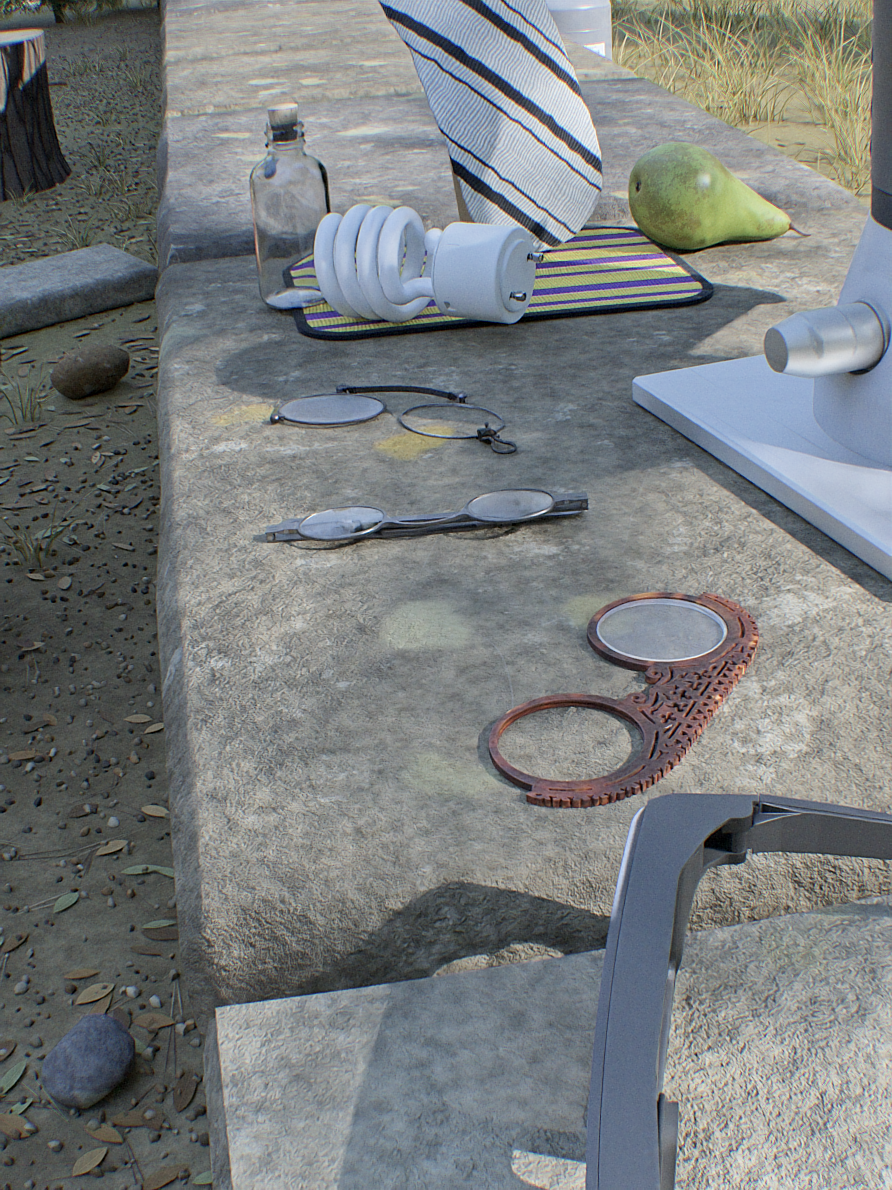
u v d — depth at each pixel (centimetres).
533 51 77.6
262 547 54.3
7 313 310.4
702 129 114.7
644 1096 26.2
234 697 45.6
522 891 38.2
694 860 32.9
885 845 33.6
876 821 33.4
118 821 163.0
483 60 76.8
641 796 40.4
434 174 103.7
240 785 41.7
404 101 129.9
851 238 86.1
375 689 45.7
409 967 38.0
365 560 53.0
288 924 37.5
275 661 47.4
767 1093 30.9
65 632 199.9
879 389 54.4
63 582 212.7
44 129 437.9
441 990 34.4
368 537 54.4
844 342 53.4
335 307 73.4
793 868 39.1
